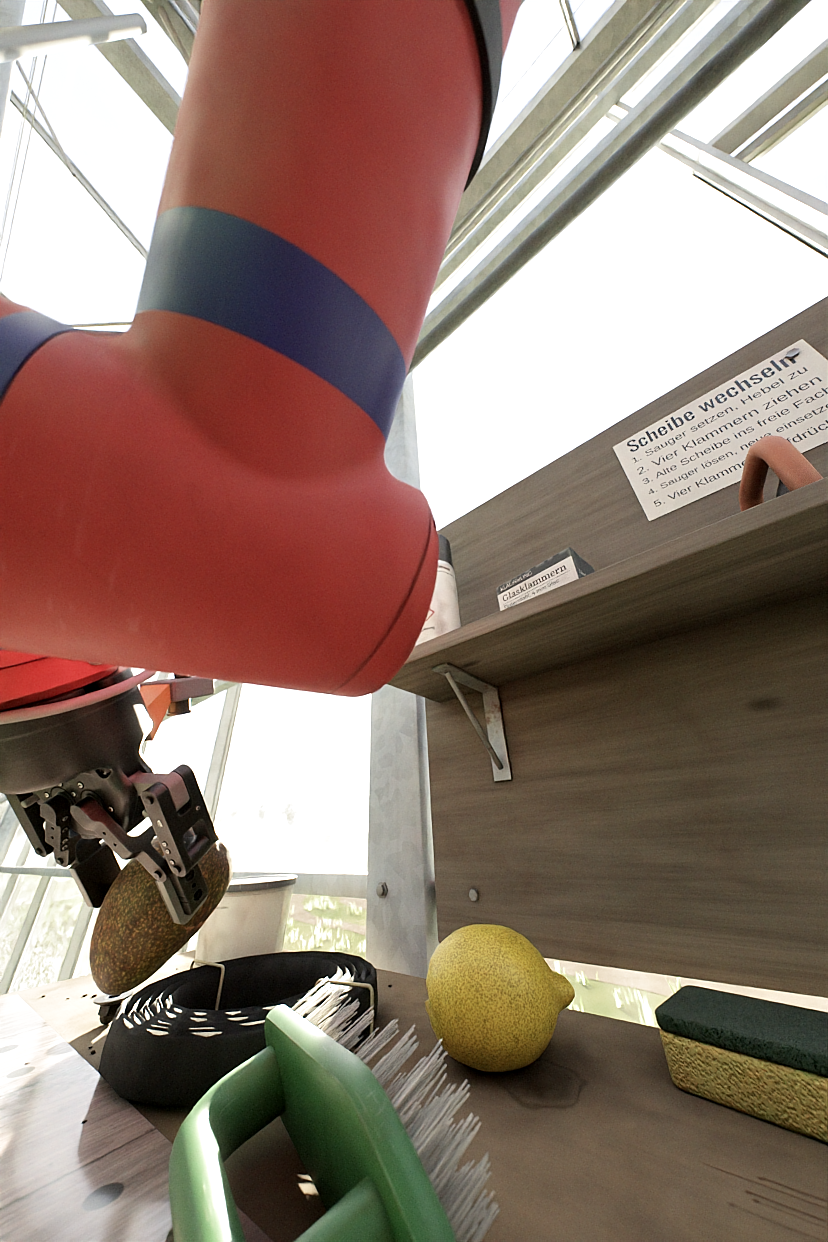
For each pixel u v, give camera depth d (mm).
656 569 295
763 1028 204
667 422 499
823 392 396
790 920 283
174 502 93
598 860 373
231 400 99
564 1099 209
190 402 98
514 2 119
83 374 89
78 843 254
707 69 631
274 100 90
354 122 94
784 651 341
